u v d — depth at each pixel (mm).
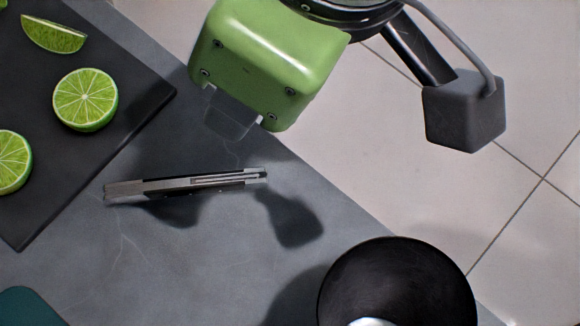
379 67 1665
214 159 609
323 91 1639
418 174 1567
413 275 483
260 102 302
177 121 622
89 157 600
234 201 596
